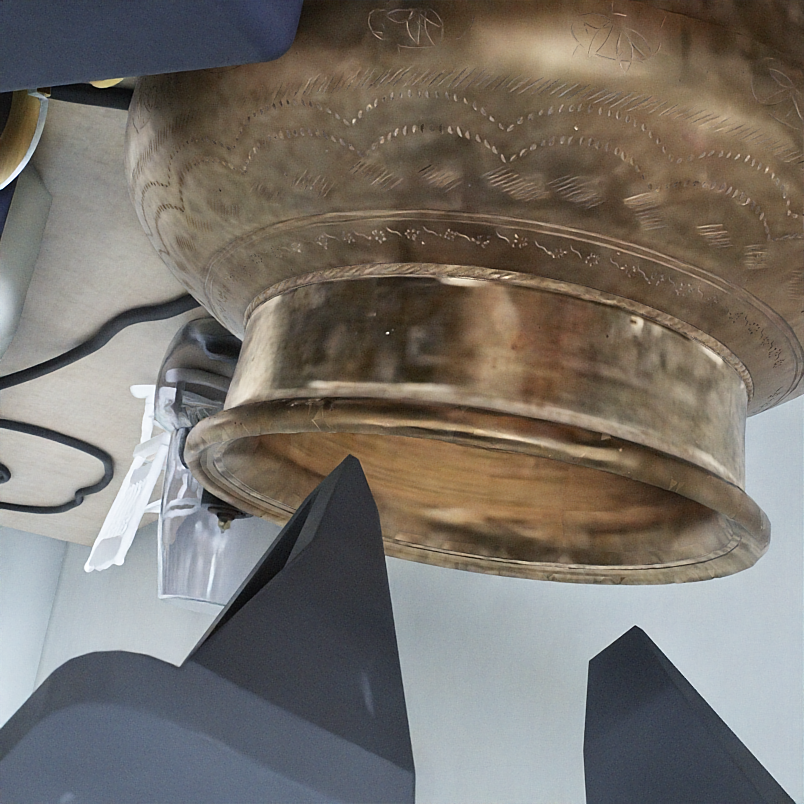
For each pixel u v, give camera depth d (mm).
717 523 232
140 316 549
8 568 1471
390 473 278
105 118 394
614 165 188
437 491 279
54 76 149
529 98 184
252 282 227
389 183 196
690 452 204
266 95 198
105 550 607
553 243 197
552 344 199
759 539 216
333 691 110
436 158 191
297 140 199
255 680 102
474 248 200
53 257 514
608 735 185
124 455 825
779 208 195
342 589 131
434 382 197
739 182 191
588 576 275
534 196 192
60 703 94
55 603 1463
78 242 494
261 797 98
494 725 471
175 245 238
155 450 621
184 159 216
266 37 136
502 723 466
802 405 361
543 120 185
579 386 197
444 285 203
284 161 202
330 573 133
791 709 331
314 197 203
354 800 99
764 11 189
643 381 202
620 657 193
